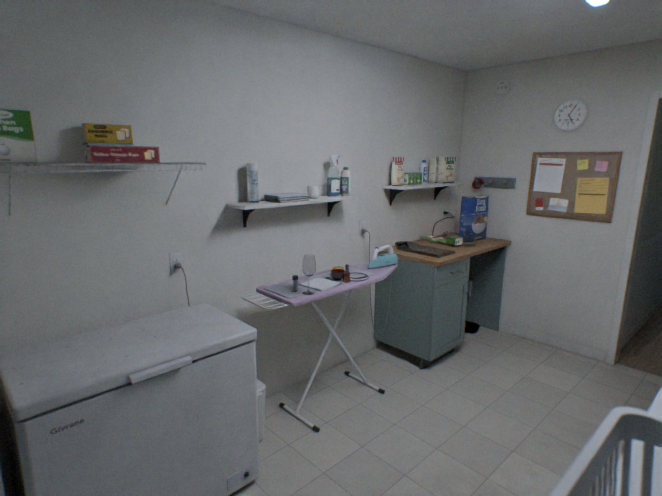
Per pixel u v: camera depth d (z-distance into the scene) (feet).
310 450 8.014
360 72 10.068
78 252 6.579
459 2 7.340
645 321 14.200
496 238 13.183
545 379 10.623
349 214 10.600
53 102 6.065
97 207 6.657
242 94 8.048
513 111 12.270
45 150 6.089
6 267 6.003
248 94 8.134
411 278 10.812
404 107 11.394
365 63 10.133
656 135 10.351
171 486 6.058
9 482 6.478
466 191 13.683
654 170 11.620
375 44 10.062
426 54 11.047
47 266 6.333
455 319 11.370
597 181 10.988
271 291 8.104
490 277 13.383
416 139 11.986
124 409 5.407
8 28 5.623
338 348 11.139
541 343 12.617
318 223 9.925
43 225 6.216
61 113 6.149
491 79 12.597
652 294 14.514
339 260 10.621
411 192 12.233
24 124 5.513
